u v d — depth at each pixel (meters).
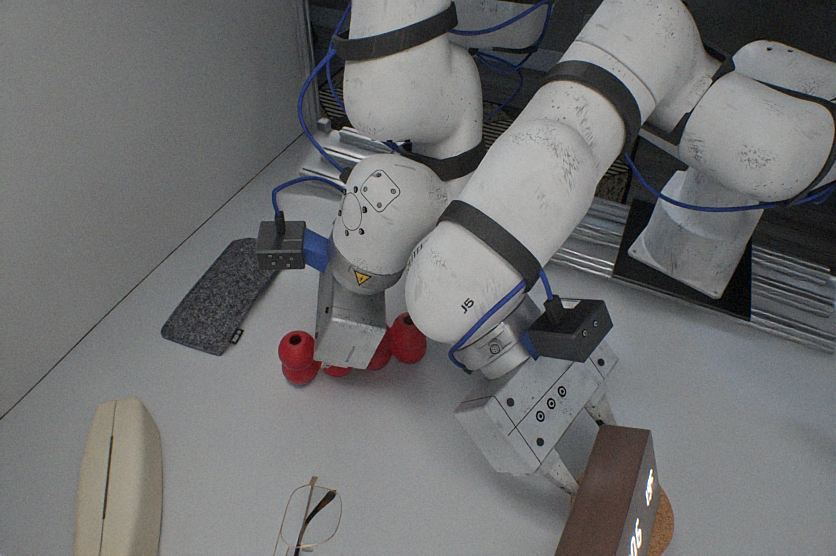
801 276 0.757
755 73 0.549
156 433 0.555
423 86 0.417
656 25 0.365
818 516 0.529
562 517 0.528
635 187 2.352
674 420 0.603
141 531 0.458
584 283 0.744
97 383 0.617
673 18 0.365
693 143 0.426
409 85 0.411
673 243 0.691
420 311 0.379
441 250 0.369
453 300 0.369
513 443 0.404
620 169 2.426
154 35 0.625
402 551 0.504
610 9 0.381
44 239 0.572
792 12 2.438
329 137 0.977
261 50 0.813
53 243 0.584
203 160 0.770
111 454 0.487
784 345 0.677
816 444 0.583
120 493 0.463
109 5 0.558
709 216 0.662
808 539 0.514
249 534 0.510
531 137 0.356
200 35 0.692
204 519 0.518
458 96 0.440
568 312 0.385
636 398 0.622
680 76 0.398
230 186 0.842
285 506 0.529
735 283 0.713
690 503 0.538
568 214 0.358
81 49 0.545
